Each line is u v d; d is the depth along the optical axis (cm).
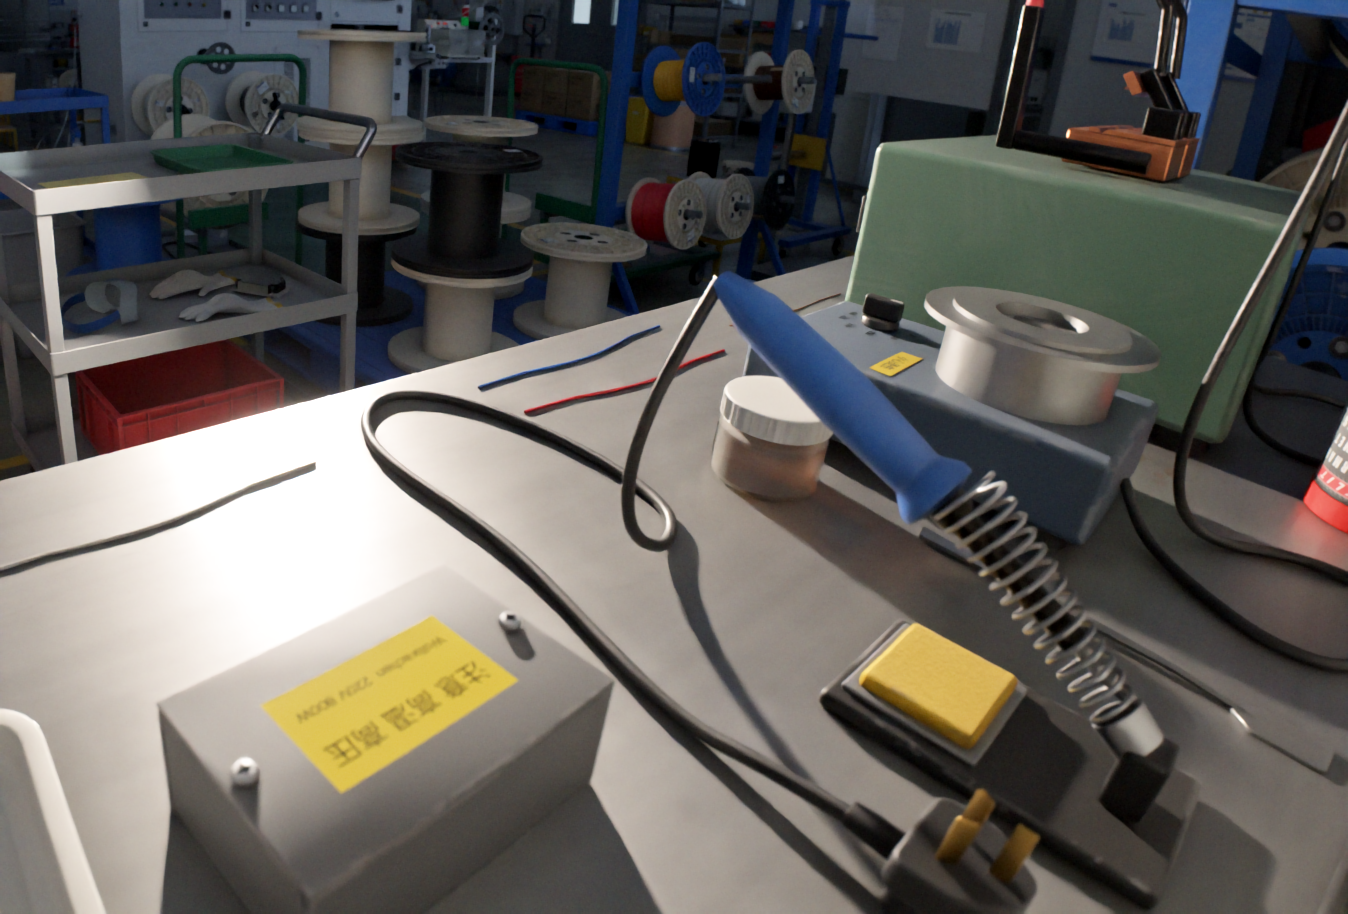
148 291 198.2
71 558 38.7
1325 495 41.1
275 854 19.8
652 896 23.3
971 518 26.7
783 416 43.1
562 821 26.0
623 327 70.4
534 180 605.3
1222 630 32.8
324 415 53.6
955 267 60.6
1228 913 20.2
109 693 30.9
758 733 29.3
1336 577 35.6
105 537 40.5
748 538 41.4
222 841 22.7
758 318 32.7
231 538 40.8
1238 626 32.6
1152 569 37.7
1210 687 29.0
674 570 38.9
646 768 28.0
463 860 23.2
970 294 47.0
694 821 25.8
